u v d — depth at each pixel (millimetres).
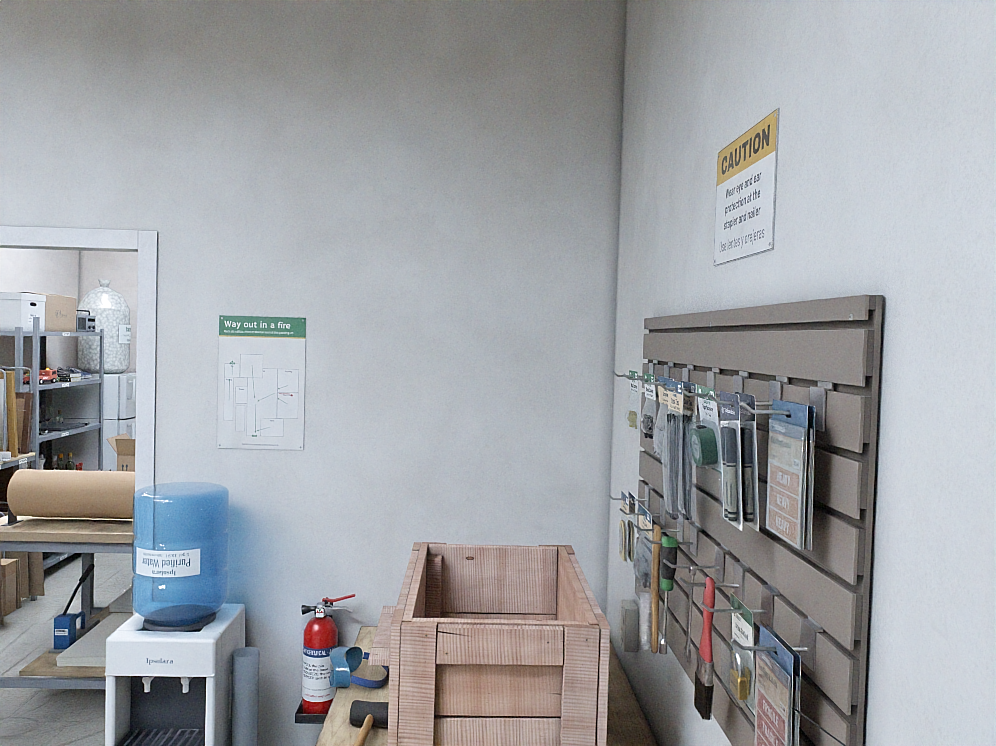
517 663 1498
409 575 1801
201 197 2529
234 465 2562
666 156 1950
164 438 2552
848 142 995
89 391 6507
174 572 2242
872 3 944
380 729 1888
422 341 2567
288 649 2589
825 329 1019
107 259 7039
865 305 892
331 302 2554
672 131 1897
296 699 2595
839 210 1015
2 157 2504
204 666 2231
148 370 2536
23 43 2494
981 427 721
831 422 966
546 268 2572
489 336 2574
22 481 3659
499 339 2575
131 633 2257
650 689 1965
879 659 887
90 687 3656
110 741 2234
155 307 2529
